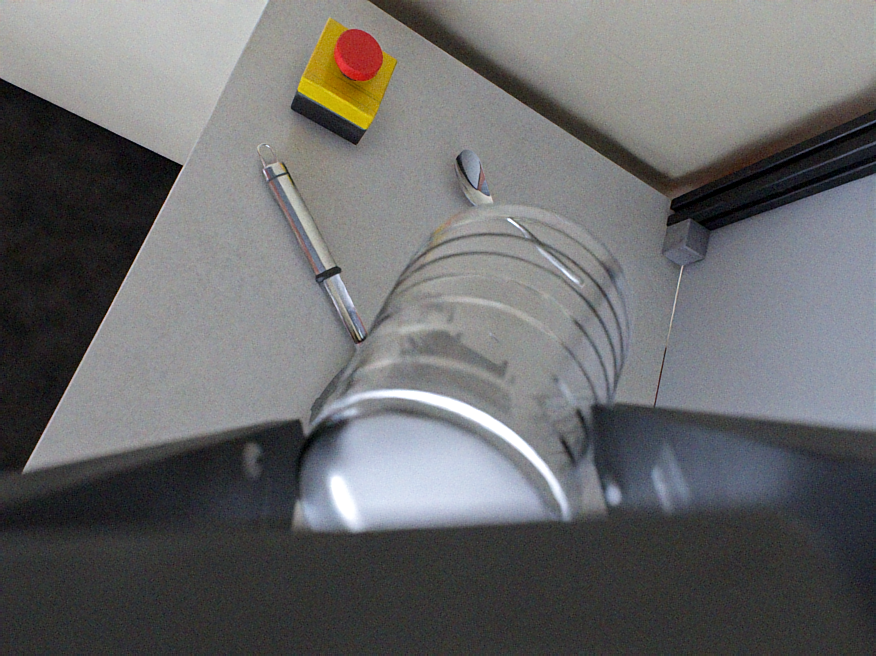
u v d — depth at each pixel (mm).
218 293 471
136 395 435
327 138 533
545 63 627
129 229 1112
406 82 579
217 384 460
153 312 448
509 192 614
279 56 524
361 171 543
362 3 570
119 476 59
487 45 628
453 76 605
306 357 494
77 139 1097
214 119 491
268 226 497
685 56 568
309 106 507
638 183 700
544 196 634
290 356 489
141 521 62
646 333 669
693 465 71
